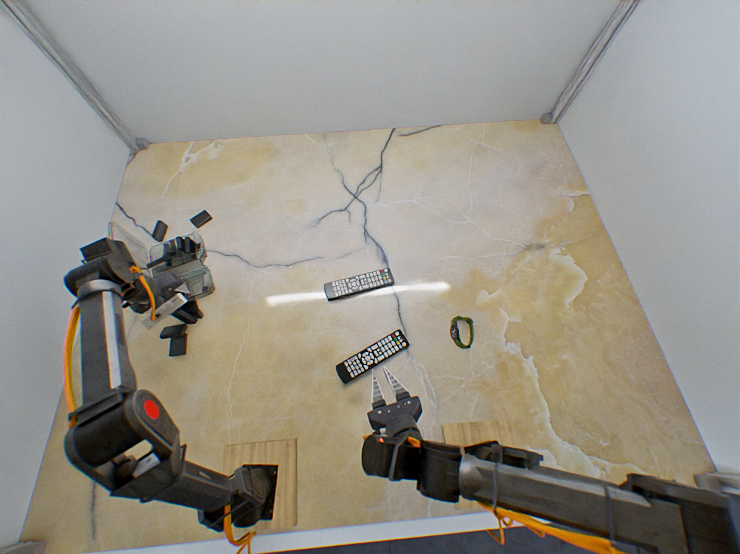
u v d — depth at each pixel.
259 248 0.929
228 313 0.849
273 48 0.850
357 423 0.740
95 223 0.910
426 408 0.753
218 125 1.055
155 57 0.846
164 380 0.780
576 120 1.040
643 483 0.369
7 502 0.636
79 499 0.681
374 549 1.302
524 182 1.026
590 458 0.711
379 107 1.043
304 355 0.804
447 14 0.810
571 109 1.059
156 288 0.659
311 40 0.840
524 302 0.860
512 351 0.807
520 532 1.324
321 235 0.947
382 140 1.101
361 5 0.777
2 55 0.692
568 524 0.362
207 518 0.512
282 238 0.943
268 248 0.929
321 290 0.875
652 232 0.807
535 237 0.943
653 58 0.770
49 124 0.791
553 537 1.318
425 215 0.975
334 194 1.008
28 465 0.681
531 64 0.951
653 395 0.764
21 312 0.691
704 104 0.670
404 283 0.883
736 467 0.663
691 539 0.310
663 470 0.701
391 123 1.106
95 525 0.663
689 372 0.743
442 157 1.070
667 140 0.752
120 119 1.003
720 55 0.635
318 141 1.100
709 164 0.669
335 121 1.079
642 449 0.718
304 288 0.878
